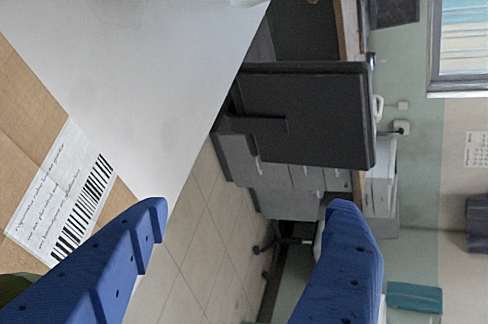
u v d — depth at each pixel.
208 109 0.388
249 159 2.496
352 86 1.390
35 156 0.211
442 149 2.911
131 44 0.285
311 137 1.596
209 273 2.530
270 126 1.607
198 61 0.369
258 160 2.482
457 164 2.961
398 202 3.348
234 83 1.614
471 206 2.904
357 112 1.451
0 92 0.193
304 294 0.086
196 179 2.363
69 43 0.235
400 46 2.507
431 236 3.407
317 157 1.653
